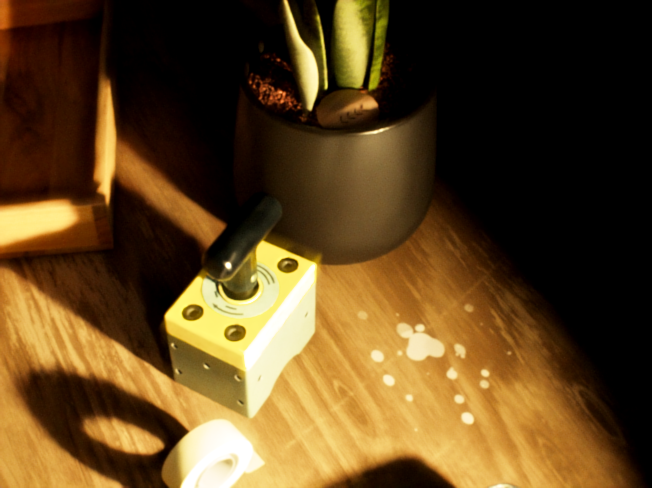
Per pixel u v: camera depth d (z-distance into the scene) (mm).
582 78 2352
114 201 796
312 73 630
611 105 2288
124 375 685
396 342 708
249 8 975
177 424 660
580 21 2514
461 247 768
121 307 725
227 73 905
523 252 765
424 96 670
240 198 738
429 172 718
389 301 732
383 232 712
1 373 683
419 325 718
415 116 661
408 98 684
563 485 630
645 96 2315
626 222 2035
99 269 749
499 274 750
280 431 658
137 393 676
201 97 882
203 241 769
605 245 1991
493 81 2333
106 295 732
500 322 720
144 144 841
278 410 669
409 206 713
